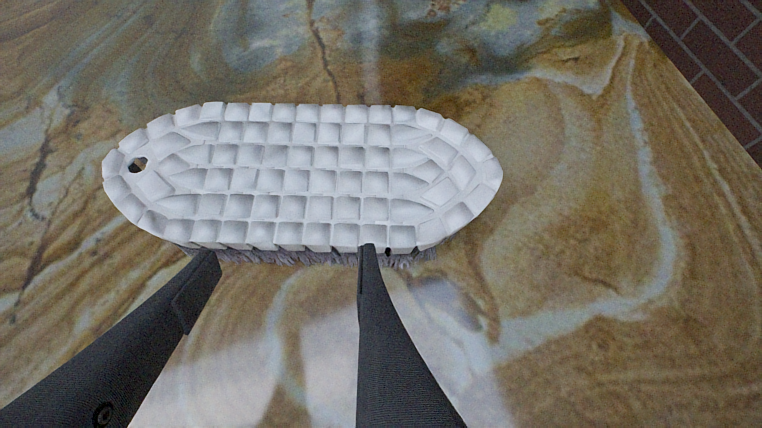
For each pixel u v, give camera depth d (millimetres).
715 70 795
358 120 138
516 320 137
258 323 139
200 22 209
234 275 147
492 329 136
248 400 128
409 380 59
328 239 118
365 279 86
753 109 747
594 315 138
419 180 125
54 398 58
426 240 116
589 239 150
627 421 123
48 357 135
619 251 148
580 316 138
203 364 133
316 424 124
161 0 217
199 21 209
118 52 200
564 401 126
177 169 130
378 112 138
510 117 177
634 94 181
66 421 55
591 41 197
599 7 208
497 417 124
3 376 132
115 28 208
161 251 151
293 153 131
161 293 83
